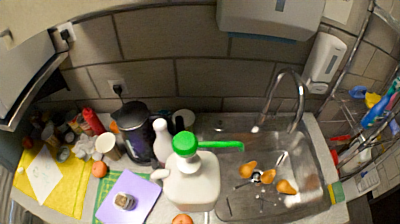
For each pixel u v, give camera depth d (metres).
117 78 0.635
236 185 0.727
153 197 0.509
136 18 0.453
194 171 0.313
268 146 0.814
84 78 0.617
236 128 0.734
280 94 0.728
